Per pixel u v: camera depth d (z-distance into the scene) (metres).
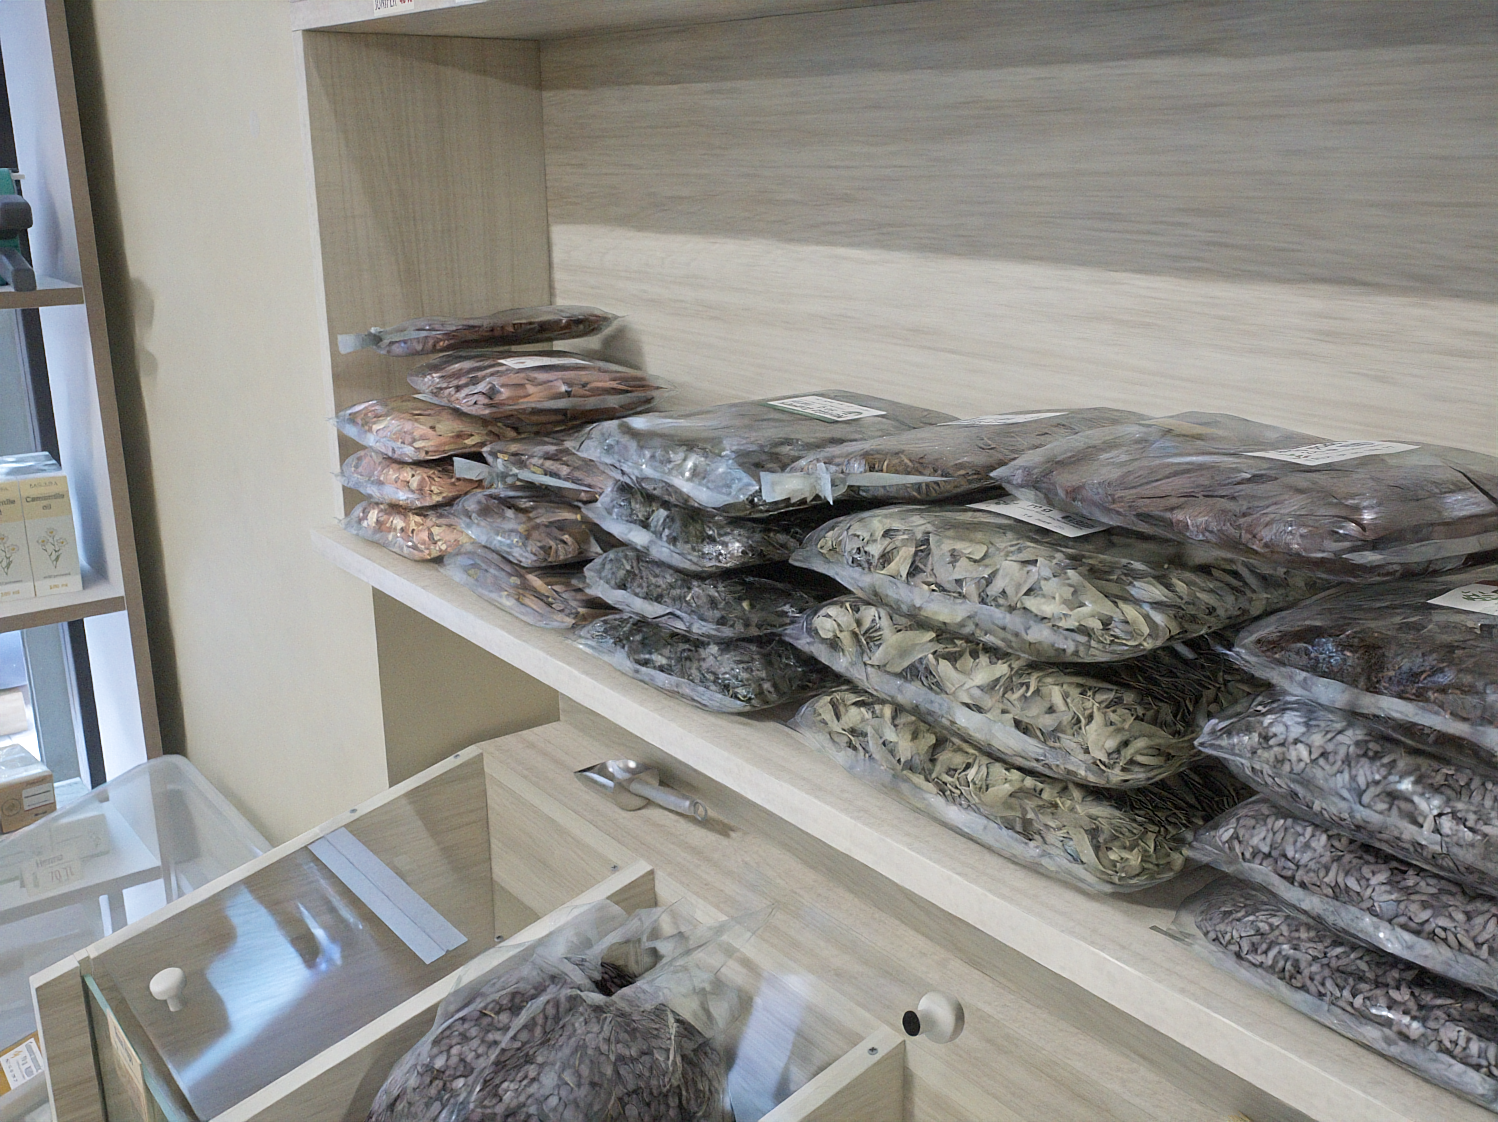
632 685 0.763
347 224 1.021
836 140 0.843
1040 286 0.741
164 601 1.632
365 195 1.025
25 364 1.732
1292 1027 0.469
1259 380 0.651
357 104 1.007
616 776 1.125
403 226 1.047
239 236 1.226
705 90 0.932
